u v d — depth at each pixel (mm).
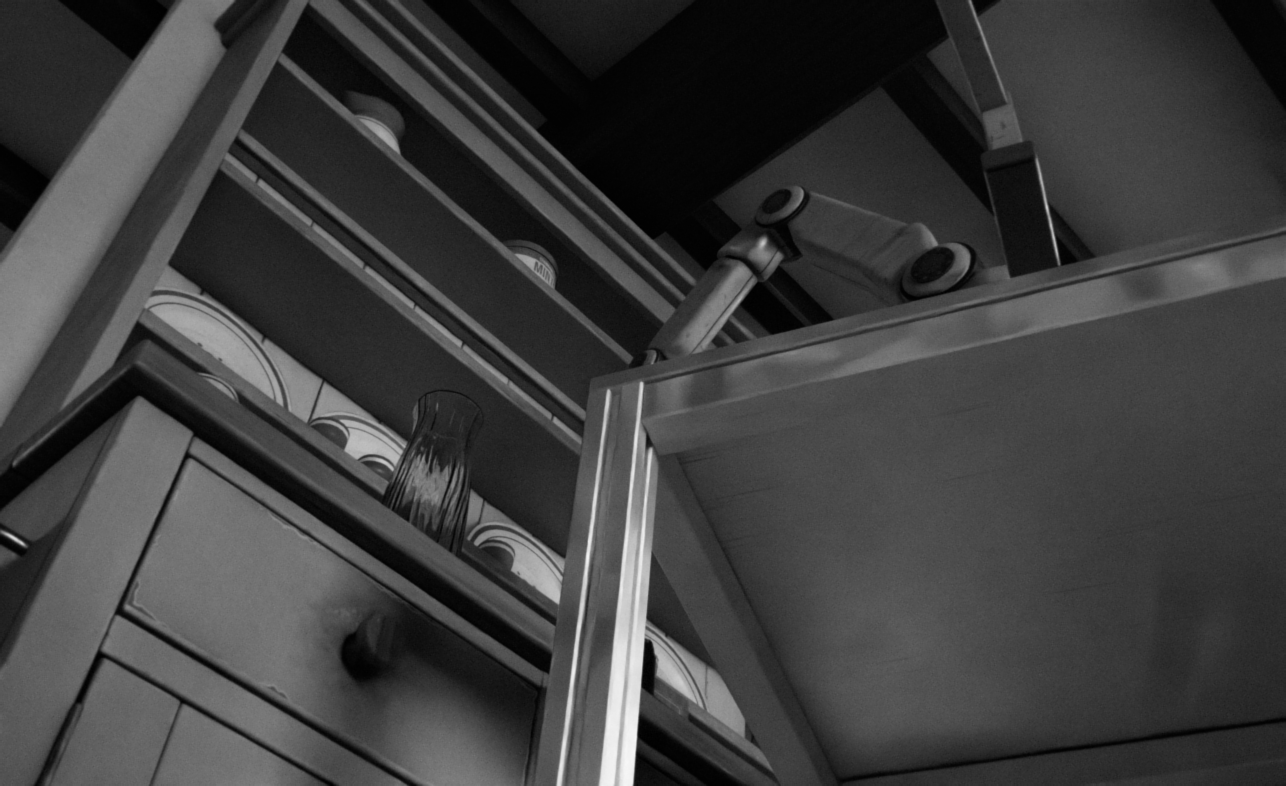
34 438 1028
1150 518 972
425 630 1069
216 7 2034
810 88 2079
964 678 1114
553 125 2341
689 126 2139
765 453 956
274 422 1460
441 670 1061
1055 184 2410
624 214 2192
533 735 1109
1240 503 955
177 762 849
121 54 2371
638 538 843
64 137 2497
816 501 985
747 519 1003
